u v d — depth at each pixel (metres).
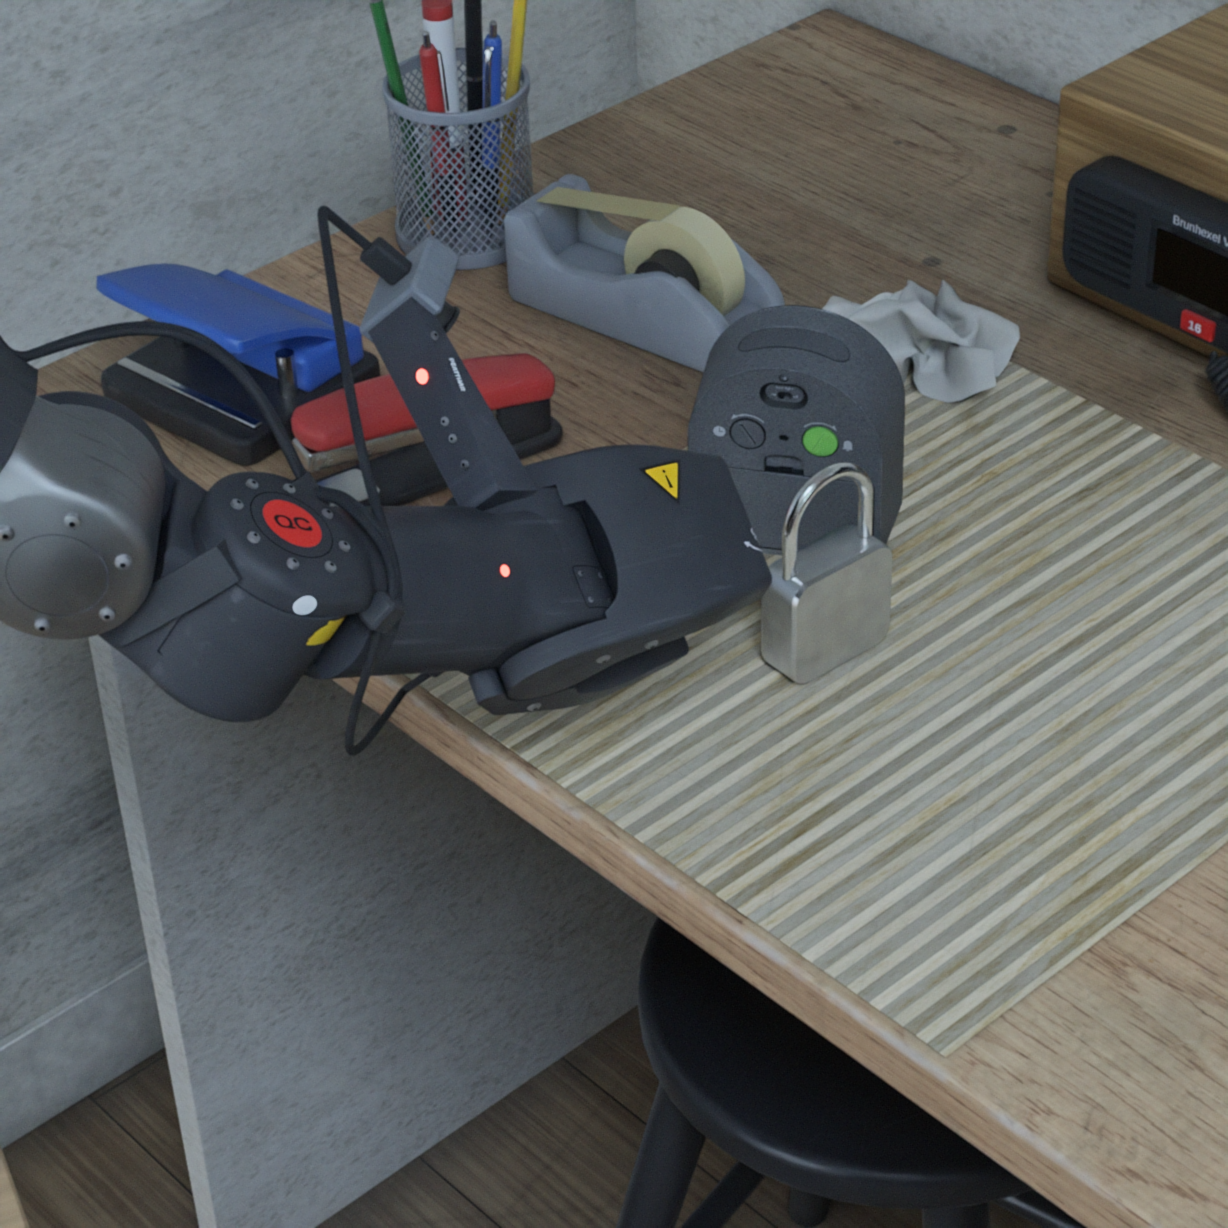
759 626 1.304
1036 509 1.371
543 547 1.094
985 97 1.719
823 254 1.575
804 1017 1.137
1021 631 1.295
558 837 1.226
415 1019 1.950
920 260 1.566
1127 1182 1.034
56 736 1.908
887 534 1.343
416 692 1.276
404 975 1.919
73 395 0.993
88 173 1.716
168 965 1.746
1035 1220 1.764
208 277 1.468
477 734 1.251
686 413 1.451
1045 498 1.378
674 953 1.548
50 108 1.675
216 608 0.983
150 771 1.658
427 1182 2.007
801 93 1.731
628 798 1.211
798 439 1.300
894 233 1.591
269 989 1.825
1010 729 1.239
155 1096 2.082
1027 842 1.180
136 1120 2.064
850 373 1.286
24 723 1.882
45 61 1.658
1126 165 1.446
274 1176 1.918
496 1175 2.010
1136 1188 1.031
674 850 1.184
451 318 1.122
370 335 1.114
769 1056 1.486
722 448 1.314
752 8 1.889
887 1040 1.098
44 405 0.968
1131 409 1.440
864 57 1.767
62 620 0.974
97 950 2.031
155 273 1.452
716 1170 2.007
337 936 1.849
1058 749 1.227
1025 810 1.196
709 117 1.710
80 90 1.685
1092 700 1.253
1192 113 1.440
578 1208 1.983
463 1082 2.024
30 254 1.713
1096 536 1.351
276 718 1.713
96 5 1.665
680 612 1.109
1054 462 1.402
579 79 1.976
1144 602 1.309
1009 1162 1.070
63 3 1.649
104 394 1.476
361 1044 1.920
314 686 1.724
